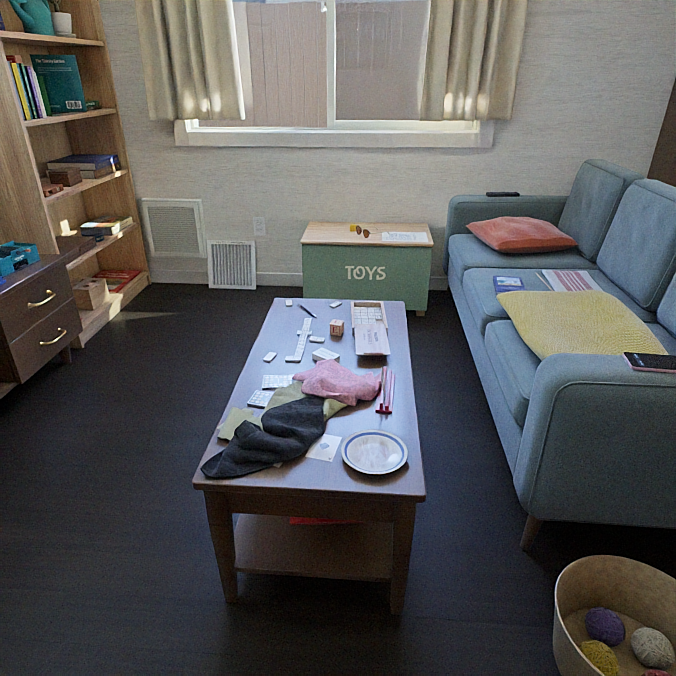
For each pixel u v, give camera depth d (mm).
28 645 1215
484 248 2501
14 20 2419
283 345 1620
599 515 1296
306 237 2694
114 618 1270
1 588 1347
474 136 2711
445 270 2896
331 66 2674
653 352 1384
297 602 1303
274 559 1264
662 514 1275
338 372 1413
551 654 1189
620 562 1220
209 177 2941
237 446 1154
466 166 2799
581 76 2560
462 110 2625
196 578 1366
